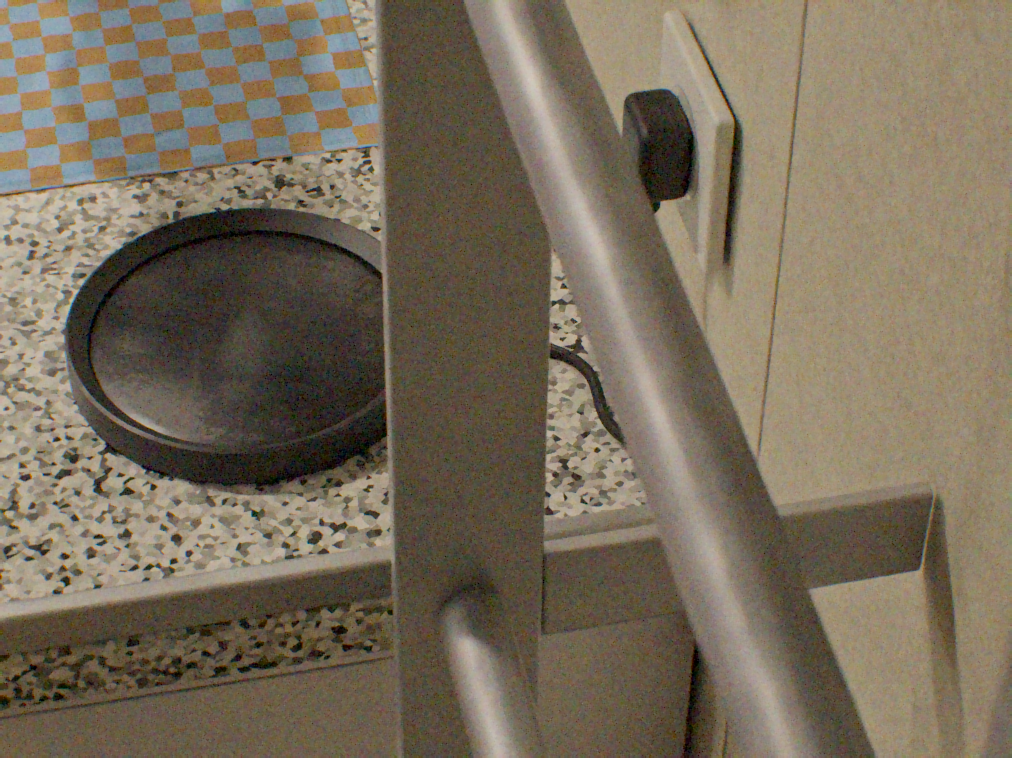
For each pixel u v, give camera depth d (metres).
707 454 0.499
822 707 0.453
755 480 0.498
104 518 1.207
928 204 0.852
